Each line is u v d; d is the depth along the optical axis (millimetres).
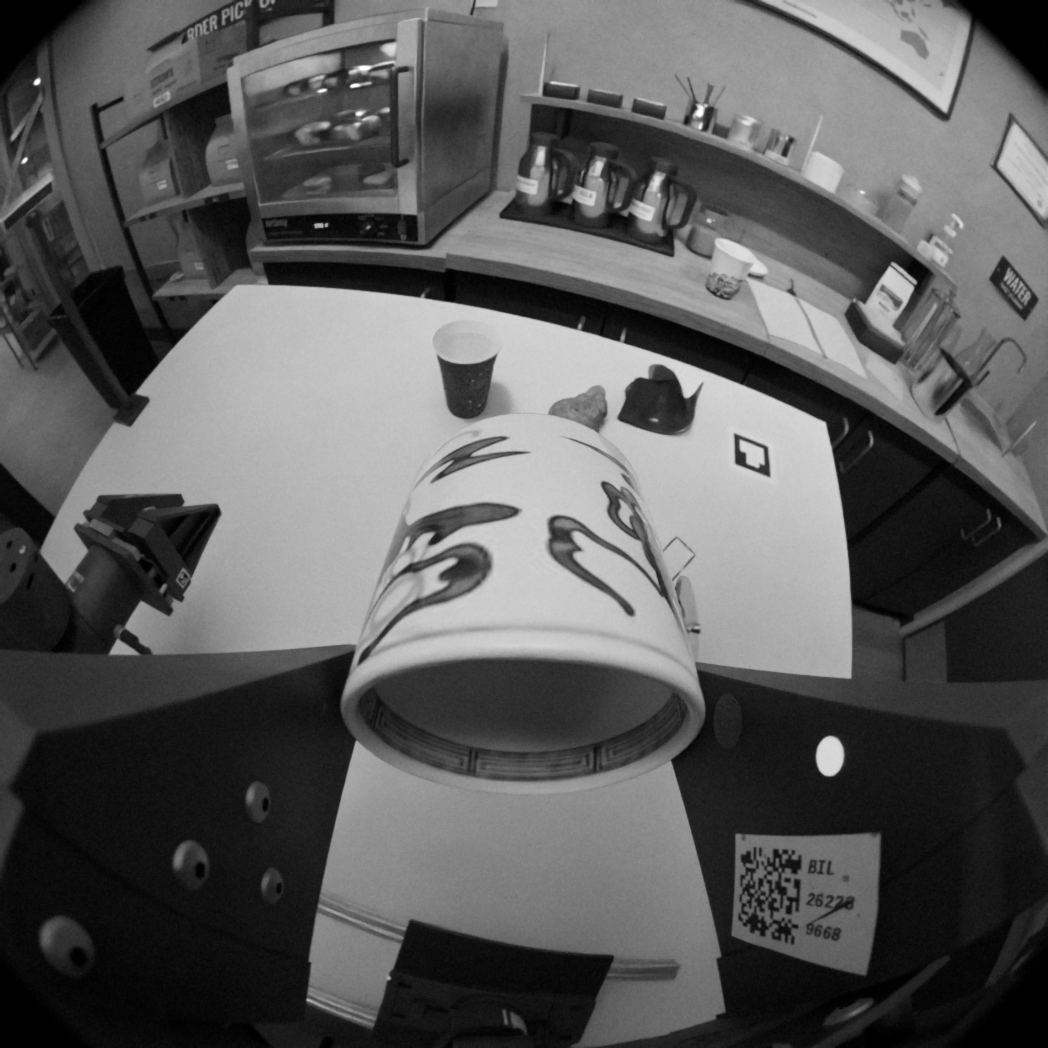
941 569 1031
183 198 789
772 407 624
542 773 101
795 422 615
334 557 441
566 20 498
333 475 488
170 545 251
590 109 650
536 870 311
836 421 789
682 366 640
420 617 63
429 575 70
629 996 232
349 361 582
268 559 431
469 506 81
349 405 541
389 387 561
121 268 1112
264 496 467
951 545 923
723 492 527
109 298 1129
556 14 484
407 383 567
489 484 85
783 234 852
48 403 1636
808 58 370
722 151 717
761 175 732
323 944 241
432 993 207
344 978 222
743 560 483
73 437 1518
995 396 841
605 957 245
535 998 212
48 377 1764
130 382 1493
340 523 460
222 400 535
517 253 733
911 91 264
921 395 681
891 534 1007
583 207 788
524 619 59
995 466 685
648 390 525
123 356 1379
